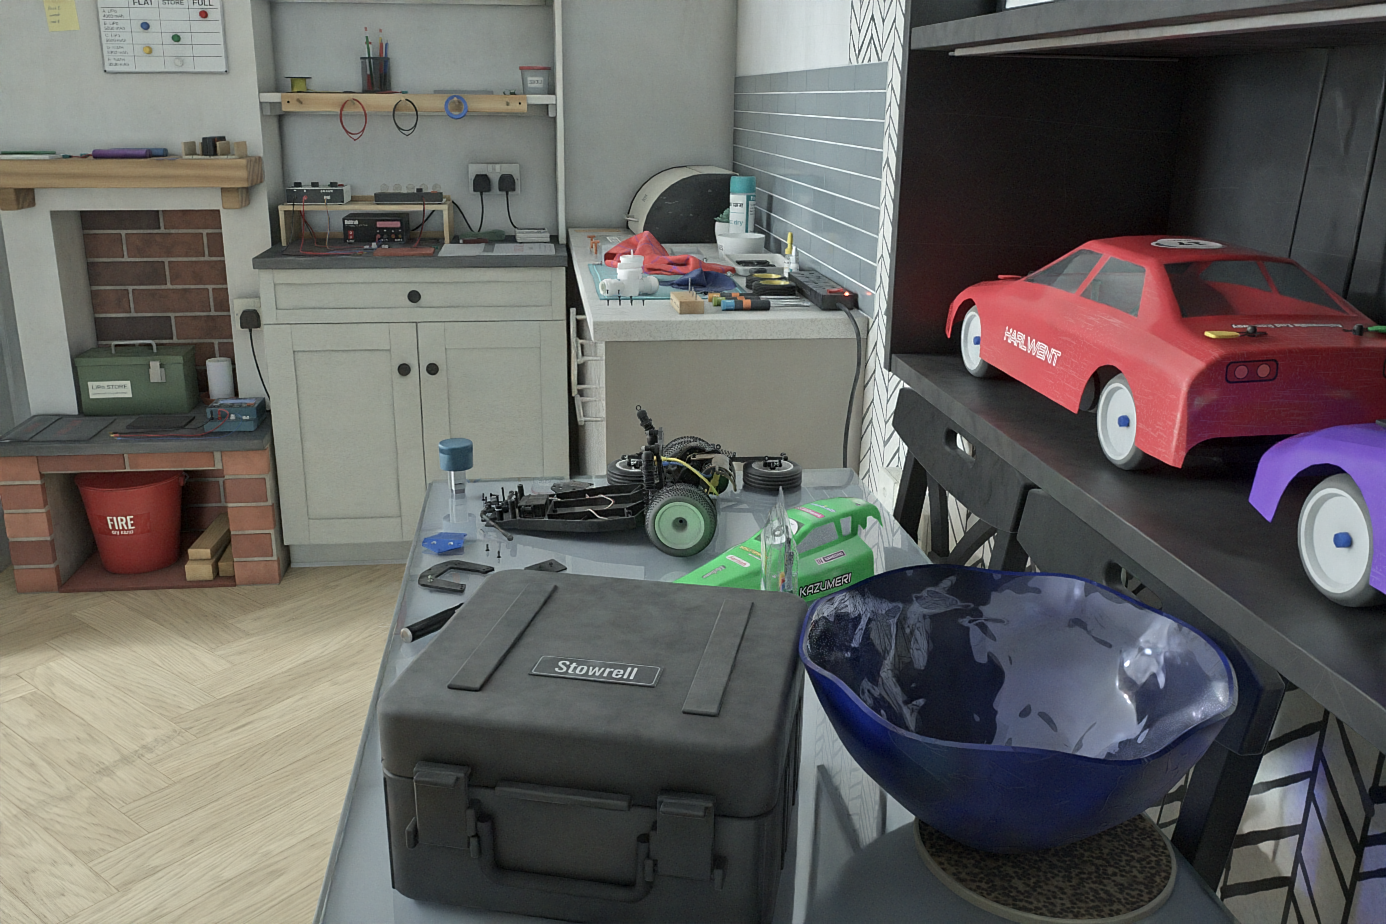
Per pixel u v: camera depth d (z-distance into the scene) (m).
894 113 1.912
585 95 3.357
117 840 2.049
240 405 3.087
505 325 3.072
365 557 3.277
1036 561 1.182
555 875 0.767
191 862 1.994
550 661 0.819
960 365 1.035
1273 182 0.919
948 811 0.758
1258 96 0.935
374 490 3.165
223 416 3.066
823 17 2.357
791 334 2.081
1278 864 0.945
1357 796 0.850
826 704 0.813
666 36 3.338
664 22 3.326
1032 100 1.028
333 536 3.180
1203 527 0.645
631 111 3.386
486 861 0.761
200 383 3.426
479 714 0.750
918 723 0.939
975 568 0.986
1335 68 0.842
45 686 2.579
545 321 3.082
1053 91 1.028
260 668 2.679
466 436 3.154
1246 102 0.951
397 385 3.081
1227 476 0.734
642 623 0.884
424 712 0.753
